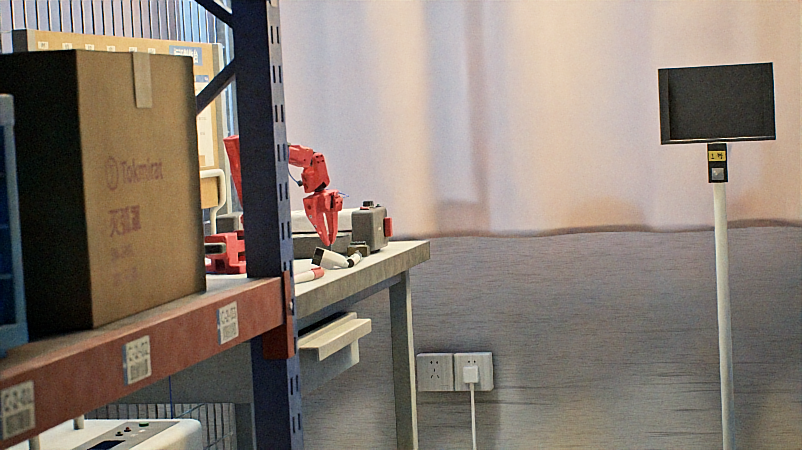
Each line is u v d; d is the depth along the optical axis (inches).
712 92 138.31
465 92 152.69
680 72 139.03
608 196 150.57
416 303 159.70
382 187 152.19
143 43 134.03
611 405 156.26
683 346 154.36
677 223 146.22
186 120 78.77
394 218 152.25
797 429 152.63
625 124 149.33
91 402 62.17
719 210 138.24
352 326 121.85
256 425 86.25
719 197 138.17
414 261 142.61
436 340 159.53
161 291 74.78
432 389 158.56
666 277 154.23
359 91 152.32
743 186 147.70
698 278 153.59
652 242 154.27
